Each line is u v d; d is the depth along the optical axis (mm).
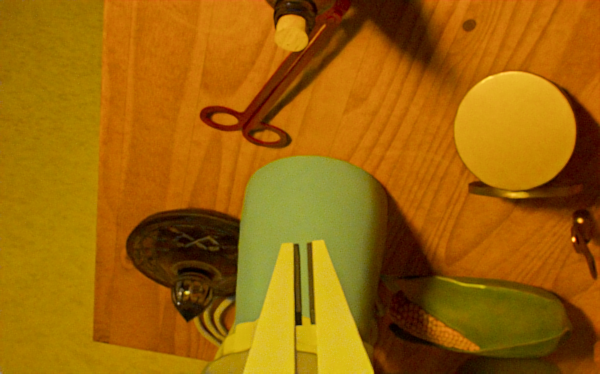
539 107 578
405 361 919
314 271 291
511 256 755
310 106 636
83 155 1080
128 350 960
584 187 676
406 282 758
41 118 1098
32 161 1063
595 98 603
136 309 889
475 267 773
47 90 1121
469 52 582
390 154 668
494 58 584
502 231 729
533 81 576
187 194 732
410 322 758
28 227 1017
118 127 674
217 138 673
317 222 644
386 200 701
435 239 747
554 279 776
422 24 567
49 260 999
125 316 902
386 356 914
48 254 1003
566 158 577
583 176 666
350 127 649
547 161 581
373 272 657
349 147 666
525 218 713
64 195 1046
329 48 591
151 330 920
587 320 823
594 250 737
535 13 551
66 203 1041
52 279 988
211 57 608
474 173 597
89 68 1150
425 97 618
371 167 682
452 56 586
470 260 766
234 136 669
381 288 814
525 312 747
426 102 621
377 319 858
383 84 612
